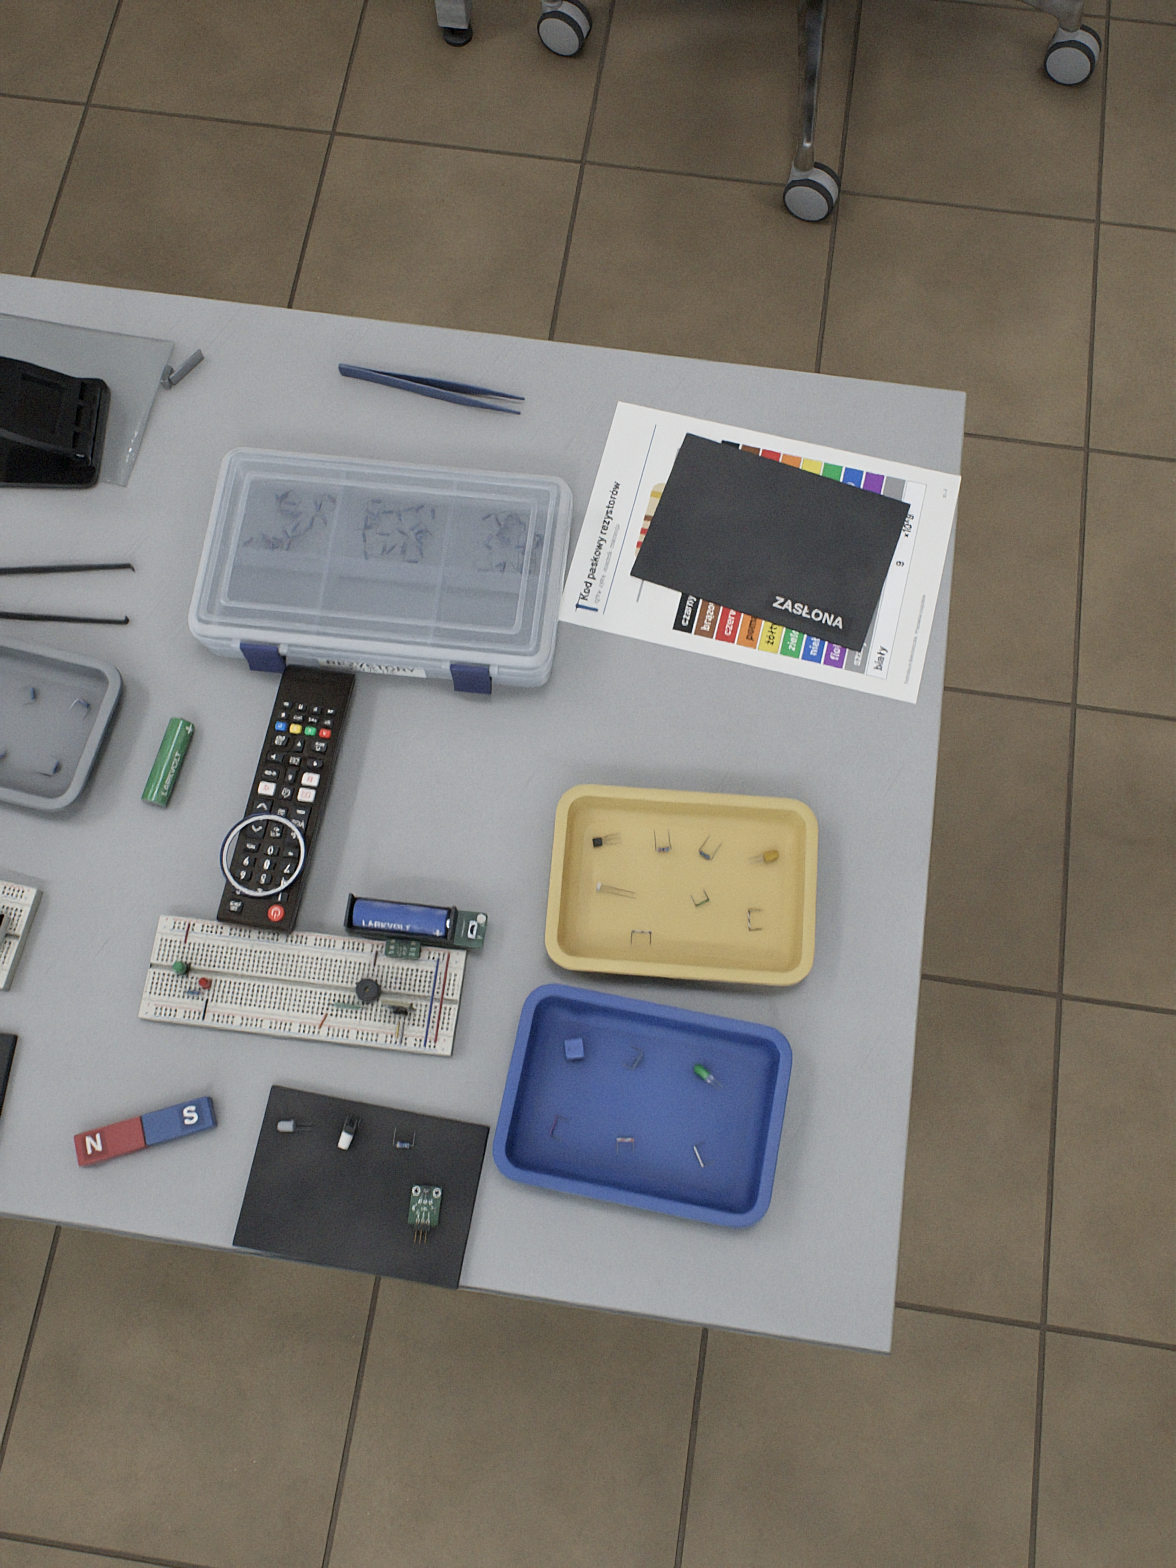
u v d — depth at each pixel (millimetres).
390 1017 725
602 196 1774
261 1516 1324
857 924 743
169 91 1829
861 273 1736
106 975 737
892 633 792
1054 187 1773
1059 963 1478
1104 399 1680
